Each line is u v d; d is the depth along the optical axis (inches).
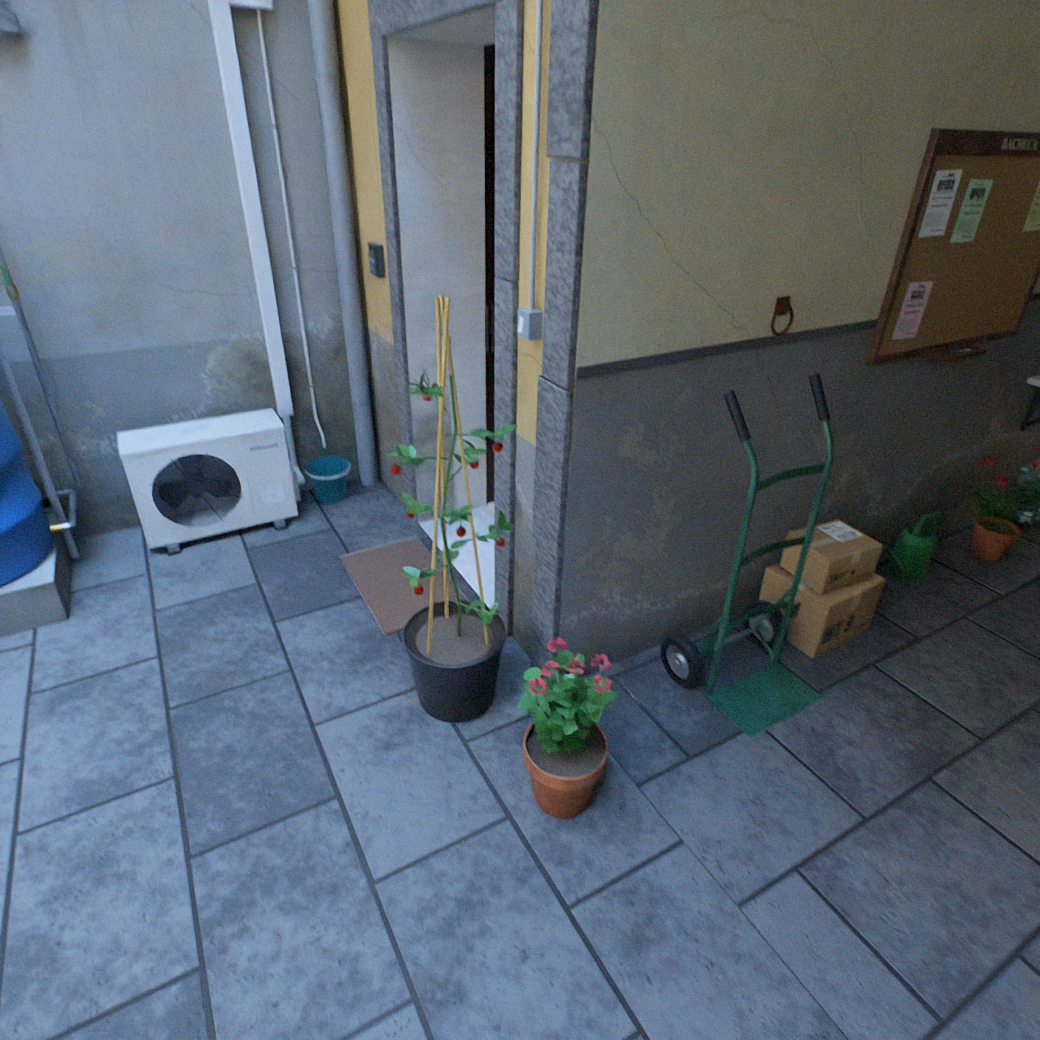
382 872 72.29
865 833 77.33
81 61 99.85
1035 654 105.07
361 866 72.84
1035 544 134.04
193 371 126.63
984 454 132.90
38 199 104.43
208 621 108.56
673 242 72.10
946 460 125.96
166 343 122.26
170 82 106.07
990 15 80.45
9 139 99.73
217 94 109.72
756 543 106.29
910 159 84.68
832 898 70.58
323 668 99.52
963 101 84.78
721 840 76.24
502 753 86.44
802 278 84.54
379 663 100.71
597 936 66.83
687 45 62.78
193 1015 60.23
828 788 82.63
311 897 69.75
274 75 112.40
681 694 96.23
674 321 77.15
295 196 122.04
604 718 91.94
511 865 73.22
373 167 112.95
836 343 93.80
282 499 131.98
